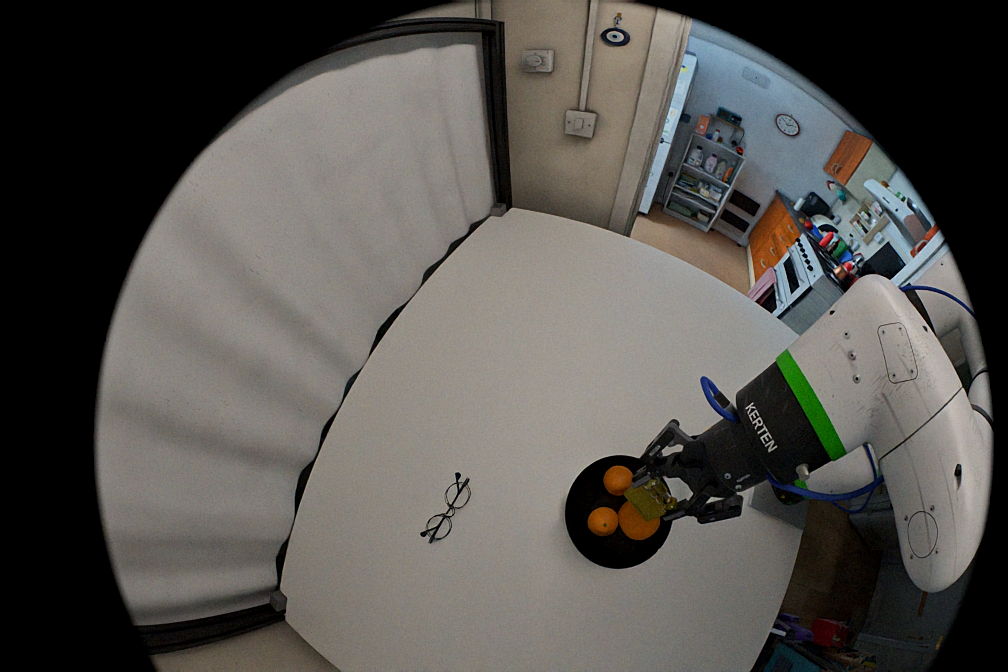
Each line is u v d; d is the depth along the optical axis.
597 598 0.427
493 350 0.536
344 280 0.379
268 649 0.267
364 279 0.423
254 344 0.241
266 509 0.352
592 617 0.418
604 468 0.447
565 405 0.511
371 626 0.393
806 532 1.285
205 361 0.159
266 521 0.350
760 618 0.406
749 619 0.407
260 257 0.174
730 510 0.245
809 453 0.132
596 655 0.399
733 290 0.623
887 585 0.893
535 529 0.456
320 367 0.419
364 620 0.395
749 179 1.228
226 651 0.150
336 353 0.436
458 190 0.490
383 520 0.448
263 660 0.227
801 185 0.868
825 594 1.150
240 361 0.225
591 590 0.431
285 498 0.416
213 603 0.179
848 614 1.060
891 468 0.069
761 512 0.467
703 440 0.230
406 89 0.137
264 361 0.272
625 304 0.578
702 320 0.580
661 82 0.168
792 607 1.151
